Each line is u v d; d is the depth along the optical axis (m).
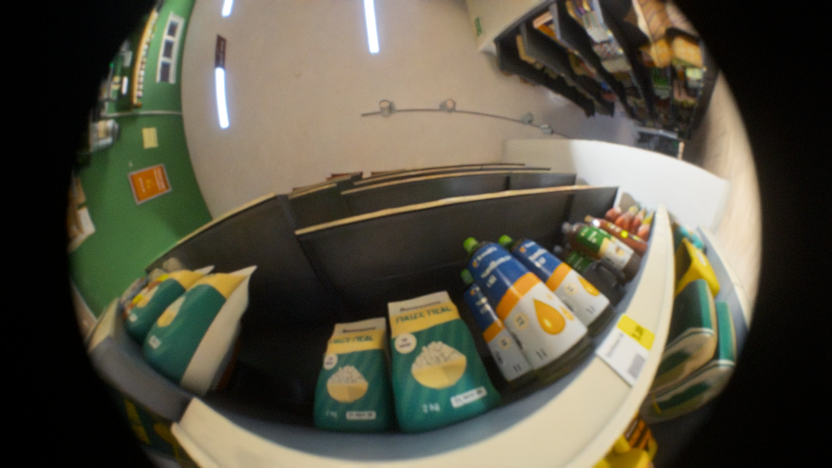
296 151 1.338
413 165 1.741
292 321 0.476
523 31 0.455
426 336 0.193
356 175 1.238
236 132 0.929
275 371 0.305
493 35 0.707
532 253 0.223
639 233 0.177
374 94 1.236
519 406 0.064
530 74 1.001
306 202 0.647
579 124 1.676
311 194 0.615
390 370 0.222
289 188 1.520
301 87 0.978
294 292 0.399
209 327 0.071
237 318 0.122
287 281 0.372
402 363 0.158
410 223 0.362
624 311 0.061
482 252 0.226
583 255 0.276
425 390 0.123
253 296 0.374
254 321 0.447
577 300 0.128
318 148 1.398
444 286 0.511
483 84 1.308
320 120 1.246
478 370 0.143
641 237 0.169
